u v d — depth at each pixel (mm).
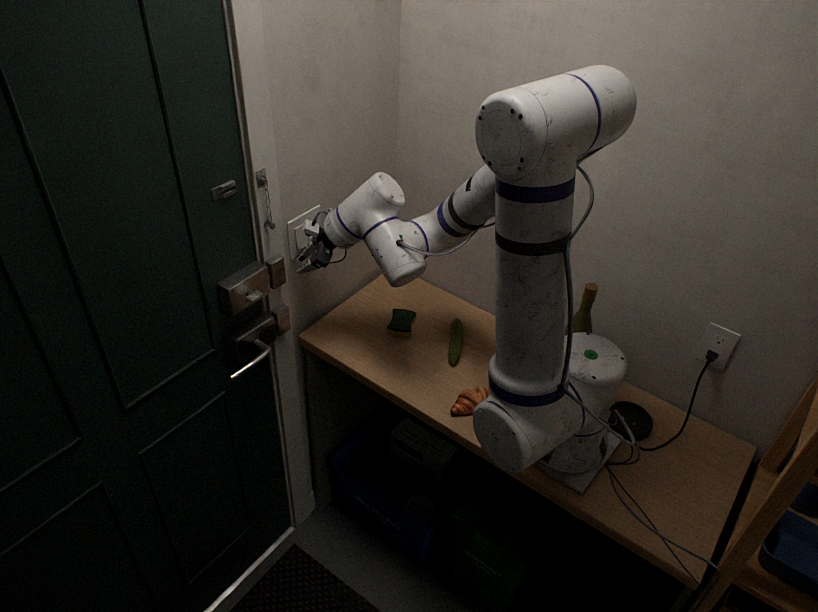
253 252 1538
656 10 1247
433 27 1566
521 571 1880
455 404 1596
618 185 1475
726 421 1615
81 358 1266
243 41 1234
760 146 1254
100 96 1073
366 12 1501
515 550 1856
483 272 1869
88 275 1199
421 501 2288
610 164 1461
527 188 1004
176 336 1449
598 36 1337
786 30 1137
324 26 1412
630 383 1741
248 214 1470
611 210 1517
